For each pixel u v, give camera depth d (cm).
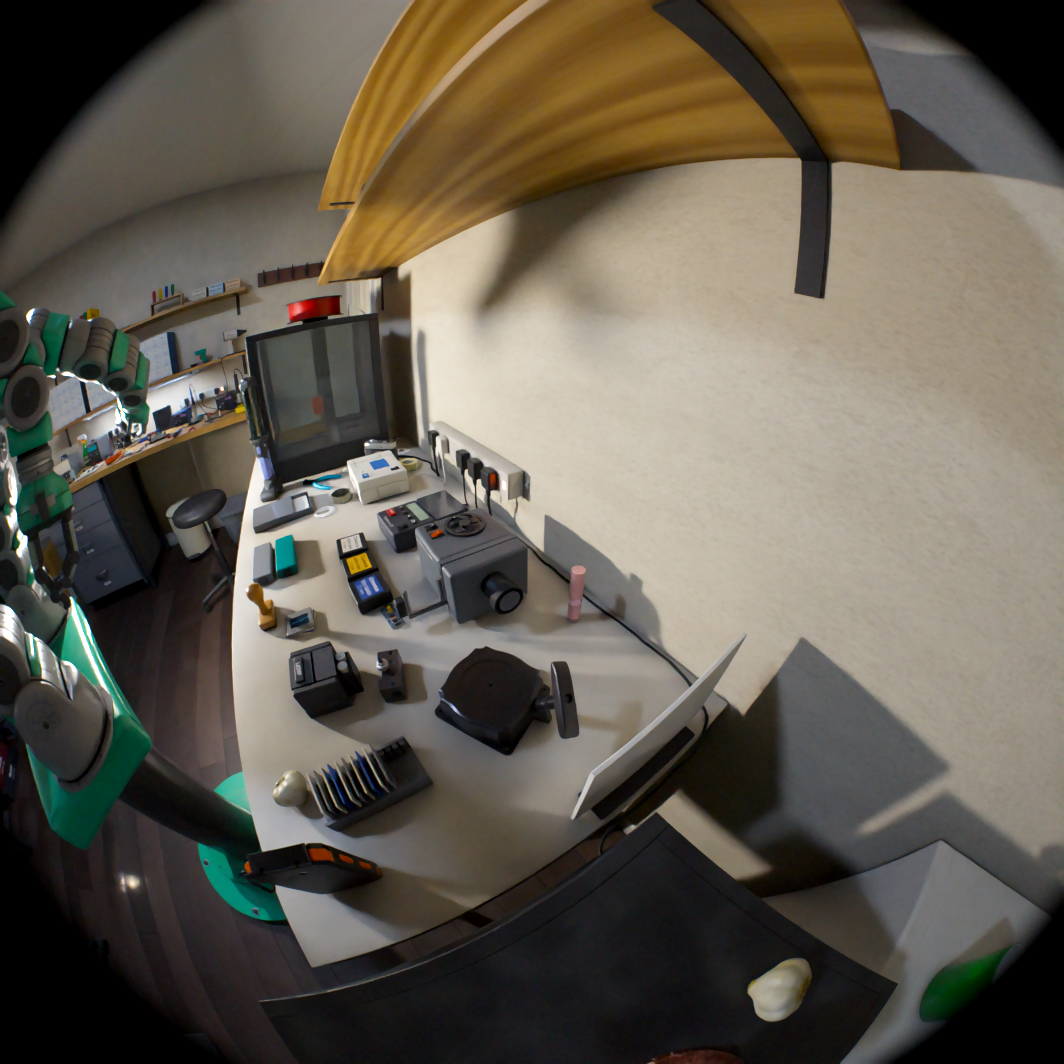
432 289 76.0
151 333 109.6
